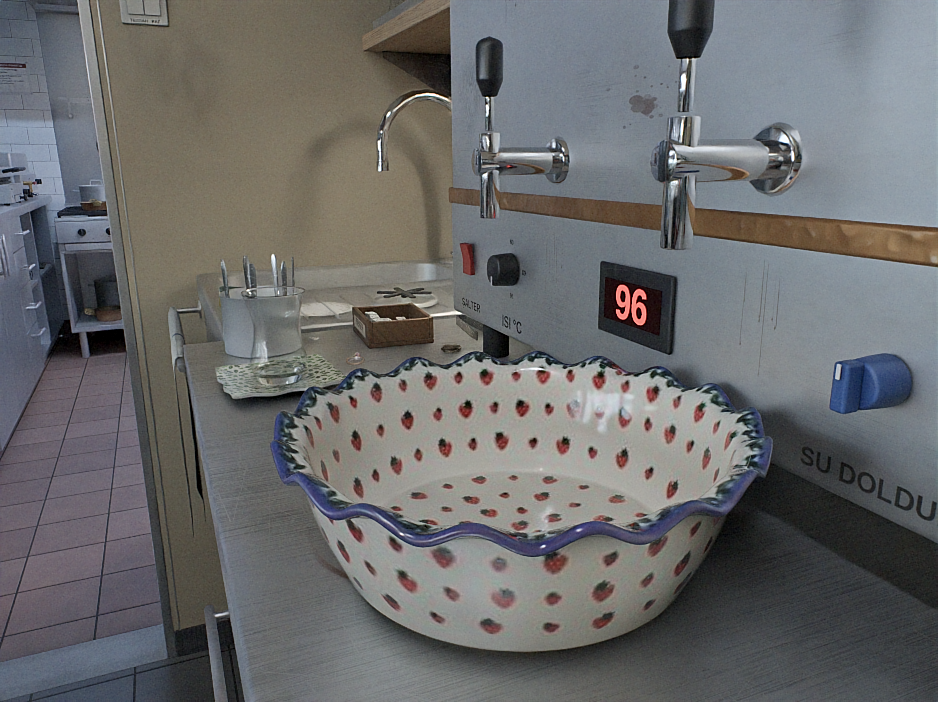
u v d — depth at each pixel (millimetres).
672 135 372
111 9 1381
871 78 346
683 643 355
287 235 1603
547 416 522
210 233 1540
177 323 1286
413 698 321
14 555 2183
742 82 420
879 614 377
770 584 403
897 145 338
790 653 348
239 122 1512
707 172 377
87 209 4294
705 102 449
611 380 504
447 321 1061
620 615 331
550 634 327
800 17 379
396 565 319
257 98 1515
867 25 345
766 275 419
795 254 398
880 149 346
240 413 683
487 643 334
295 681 332
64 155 4691
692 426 448
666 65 478
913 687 326
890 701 317
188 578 1694
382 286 1350
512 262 703
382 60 1597
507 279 704
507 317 741
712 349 467
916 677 332
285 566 425
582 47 565
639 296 524
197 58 1455
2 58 4452
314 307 1181
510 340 947
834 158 369
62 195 4737
